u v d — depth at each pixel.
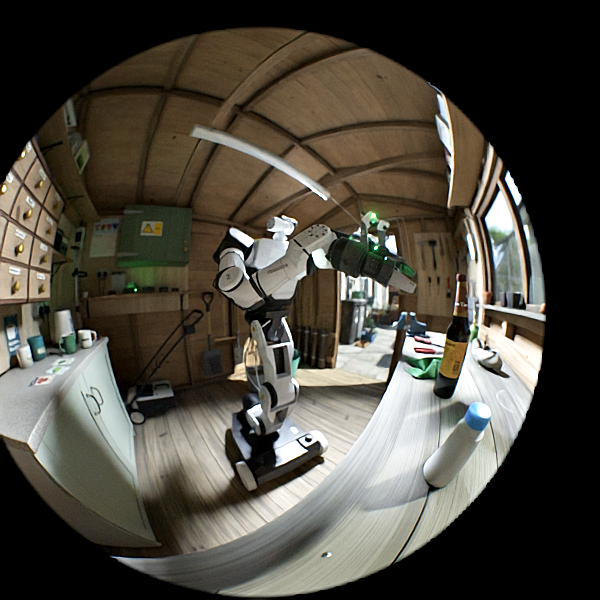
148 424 1.024
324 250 0.360
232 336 2.067
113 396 0.697
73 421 0.208
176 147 0.766
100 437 0.332
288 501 0.476
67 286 0.697
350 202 1.738
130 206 0.981
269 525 0.062
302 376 2.096
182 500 0.421
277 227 0.651
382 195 1.329
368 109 0.269
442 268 0.926
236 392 1.748
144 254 1.155
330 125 0.582
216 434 1.075
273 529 0.057
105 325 1.205
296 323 2.777
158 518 0.236
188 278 1.741
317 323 2.321
